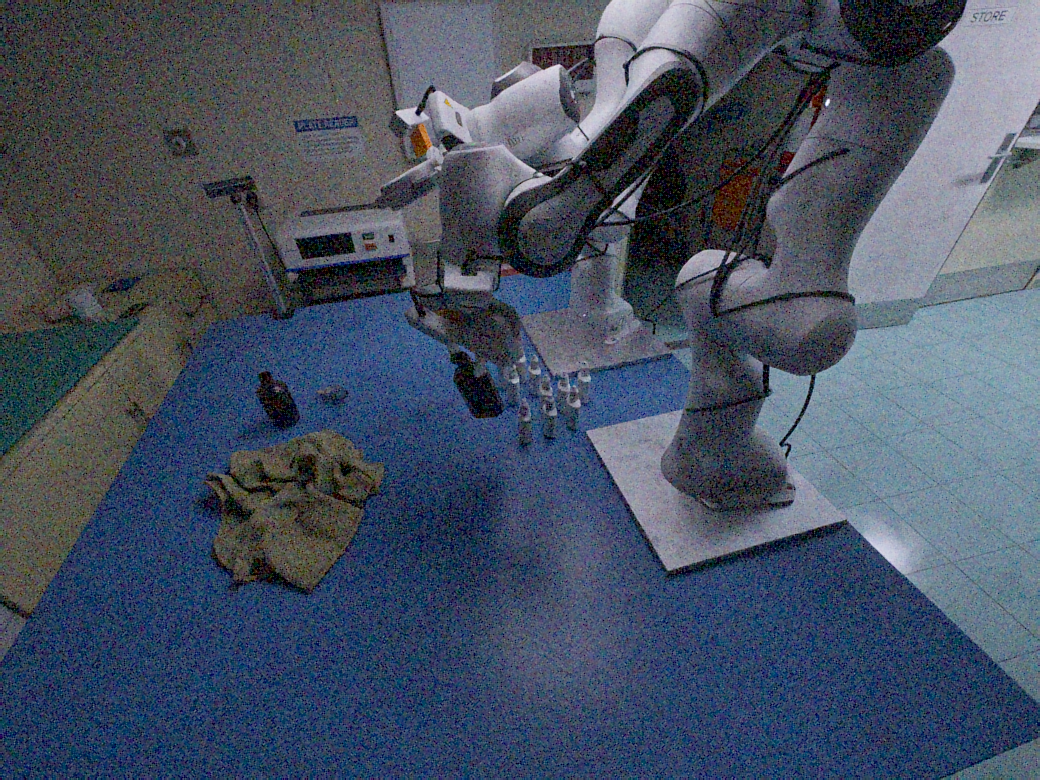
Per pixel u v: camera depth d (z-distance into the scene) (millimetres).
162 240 1803
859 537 695
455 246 566
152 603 672
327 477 801
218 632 631
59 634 642
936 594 1494
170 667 597
